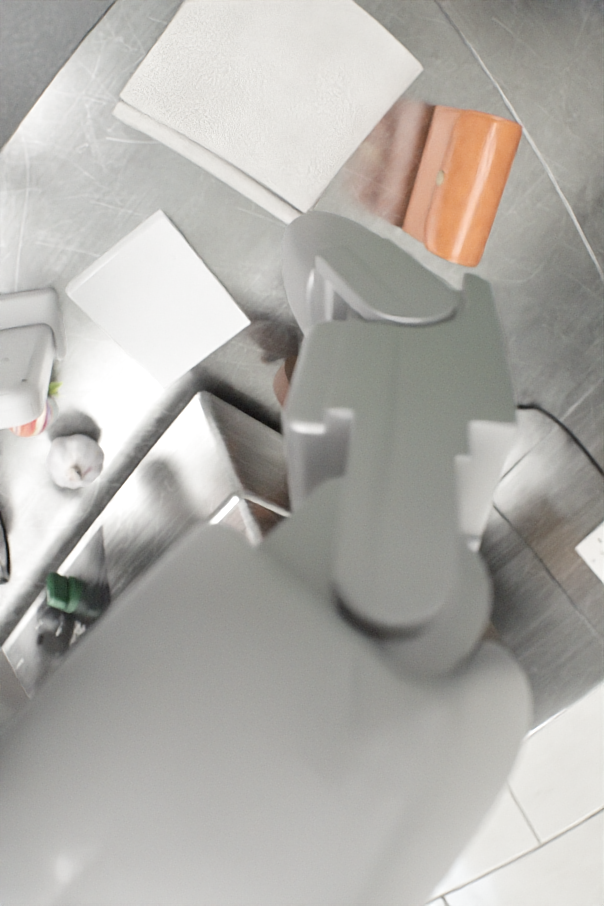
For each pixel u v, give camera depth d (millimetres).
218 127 323
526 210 464
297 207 376
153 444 495
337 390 62
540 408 649
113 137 321
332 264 84
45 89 284
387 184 409
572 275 534
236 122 325
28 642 510
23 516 493
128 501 460
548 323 568
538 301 542
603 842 458
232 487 361
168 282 378
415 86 360
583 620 570
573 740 535
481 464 63
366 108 341
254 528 330
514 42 353
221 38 284
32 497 483
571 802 504
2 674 80
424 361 65
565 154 436
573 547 613
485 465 63
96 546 472
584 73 385
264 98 319
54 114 297
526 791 544
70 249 360
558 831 497
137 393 456
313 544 51
